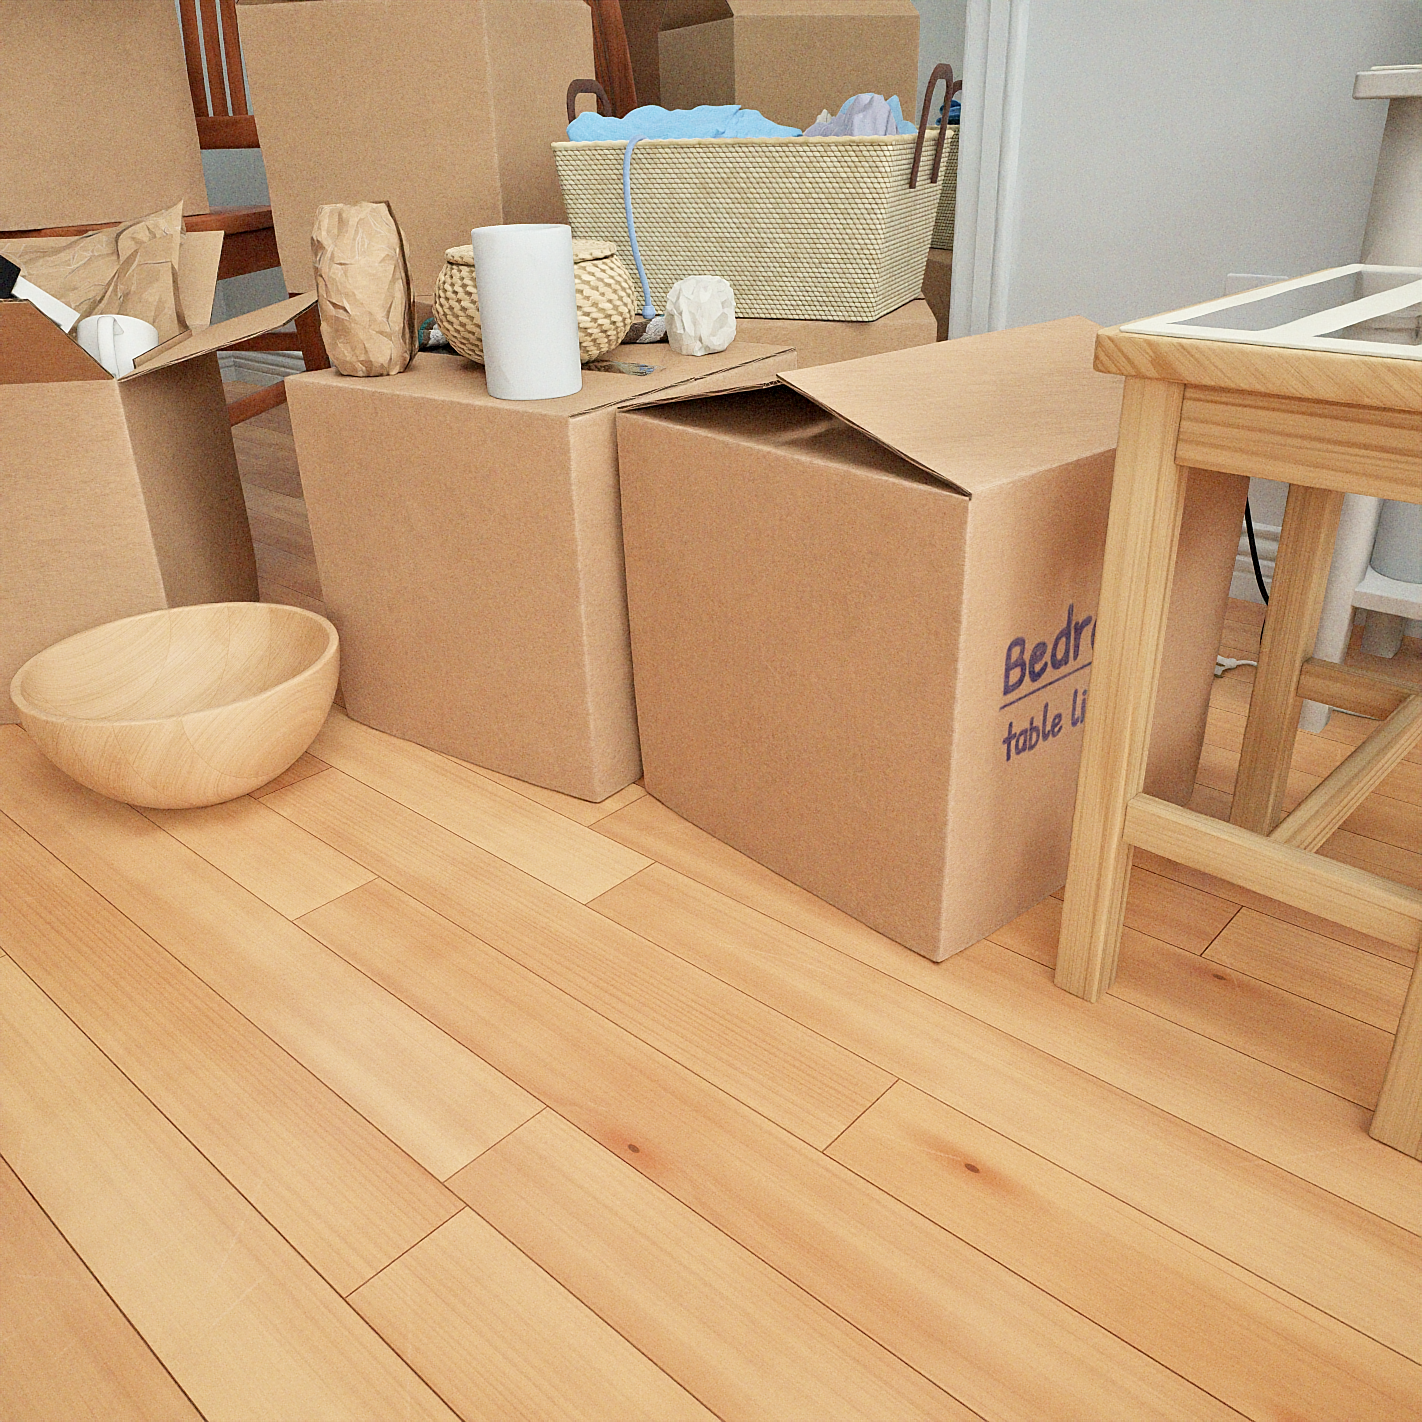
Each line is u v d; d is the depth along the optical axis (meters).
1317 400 0.623
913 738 0.832
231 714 1.021
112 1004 0.875
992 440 0.796
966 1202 0.696
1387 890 0.685
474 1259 0.670
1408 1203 0.687
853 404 0.808
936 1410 0.585
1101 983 0.844
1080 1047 0.808
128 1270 0.670
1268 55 1.323
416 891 0.994
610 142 1.333
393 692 1.216
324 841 1.068
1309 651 0.973
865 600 0.826
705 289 1.147
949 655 0.783
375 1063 0.813
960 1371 0.603
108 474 1.196
